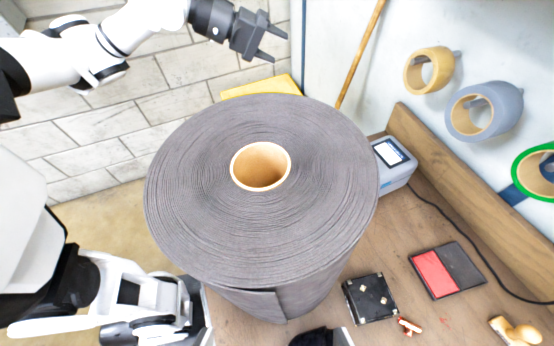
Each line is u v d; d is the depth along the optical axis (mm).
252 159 377
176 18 502
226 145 359
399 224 697
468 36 558
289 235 279
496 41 514
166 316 822
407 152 671
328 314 585
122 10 542
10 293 379
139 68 1359
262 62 1586
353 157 333
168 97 1544
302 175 325
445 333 553
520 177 451
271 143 354
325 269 263
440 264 618
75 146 1581
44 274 427
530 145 516
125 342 1090
